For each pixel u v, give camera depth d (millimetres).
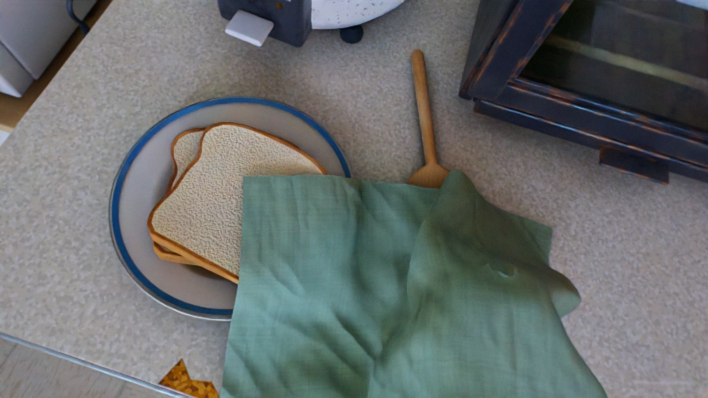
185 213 303
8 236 317
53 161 343
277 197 311
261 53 407
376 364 275
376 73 412
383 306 321
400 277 324
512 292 252
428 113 385
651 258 365
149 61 390
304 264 299
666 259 366
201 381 292
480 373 229
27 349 1098
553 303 277
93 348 293
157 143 341
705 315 350
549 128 368
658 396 321
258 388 289
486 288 252
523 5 273
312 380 294
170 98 377
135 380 289
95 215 329
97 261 316
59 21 513
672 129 335
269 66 402
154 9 414
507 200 372
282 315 300
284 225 303
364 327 315
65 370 1088
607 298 347
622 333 337
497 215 357
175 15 414
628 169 360
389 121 392
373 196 349
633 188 391
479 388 226
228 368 289
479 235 329
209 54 400
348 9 370
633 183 393
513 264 282
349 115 390
